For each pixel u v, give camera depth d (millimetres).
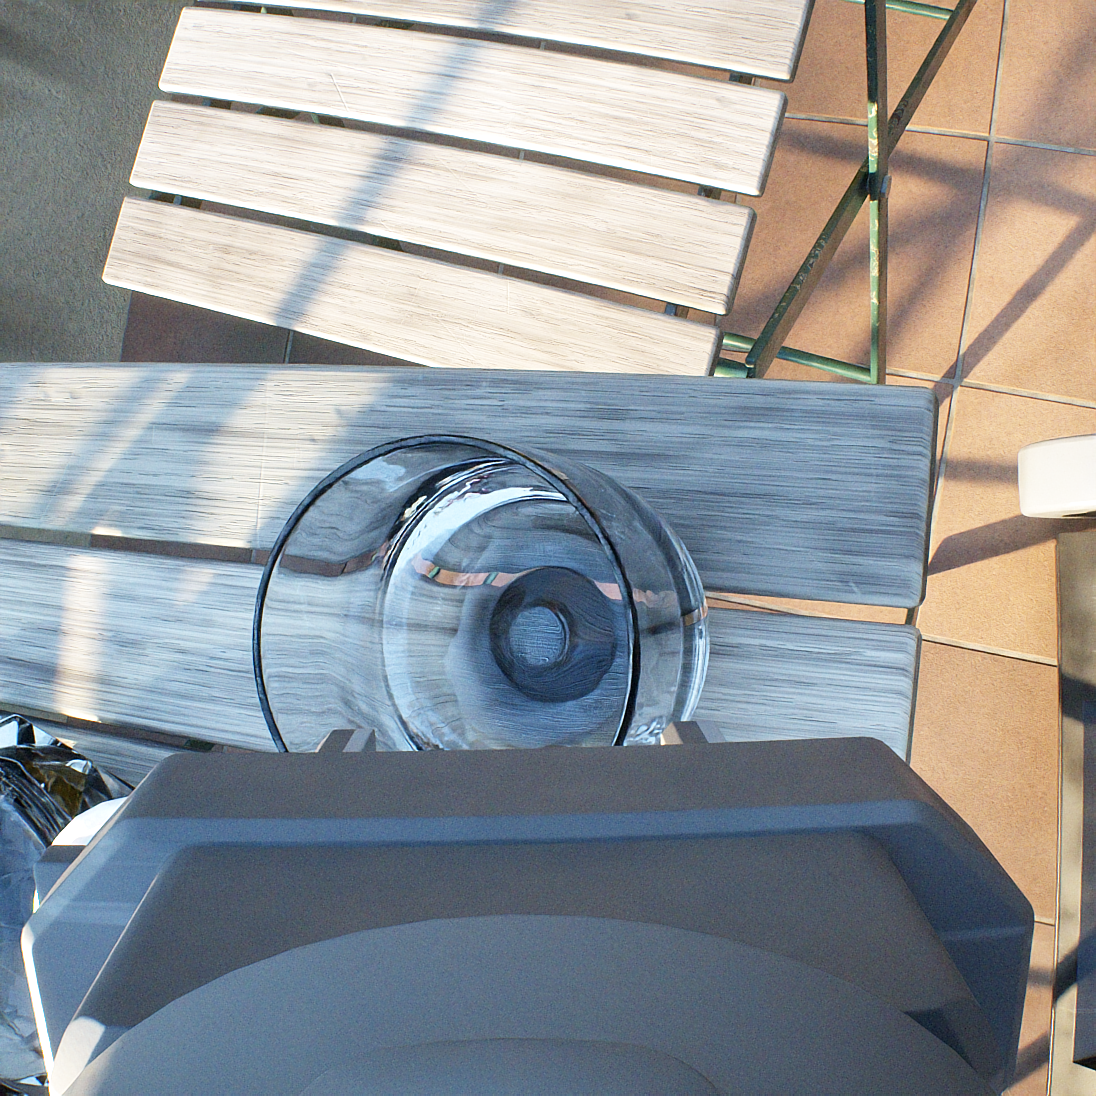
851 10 1056
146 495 412
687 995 78
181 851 143
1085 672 809
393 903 130
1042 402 1003
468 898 131
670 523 353
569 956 81
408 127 674
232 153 708
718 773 157
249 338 1252
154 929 124
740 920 125
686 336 618
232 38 711
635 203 628
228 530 401
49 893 152
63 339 1225
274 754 166
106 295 1271
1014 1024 151
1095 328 988
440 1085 64
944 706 1027
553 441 365
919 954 116
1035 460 864
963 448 1025
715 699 348
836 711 337
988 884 147
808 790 150
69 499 423
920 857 146
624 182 630
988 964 149
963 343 1026
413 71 670
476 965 80
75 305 1231
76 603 422
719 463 349
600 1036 72
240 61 709
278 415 395
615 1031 73
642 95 627
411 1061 67
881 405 334
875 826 145
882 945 118
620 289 633
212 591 403
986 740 1014
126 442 415
